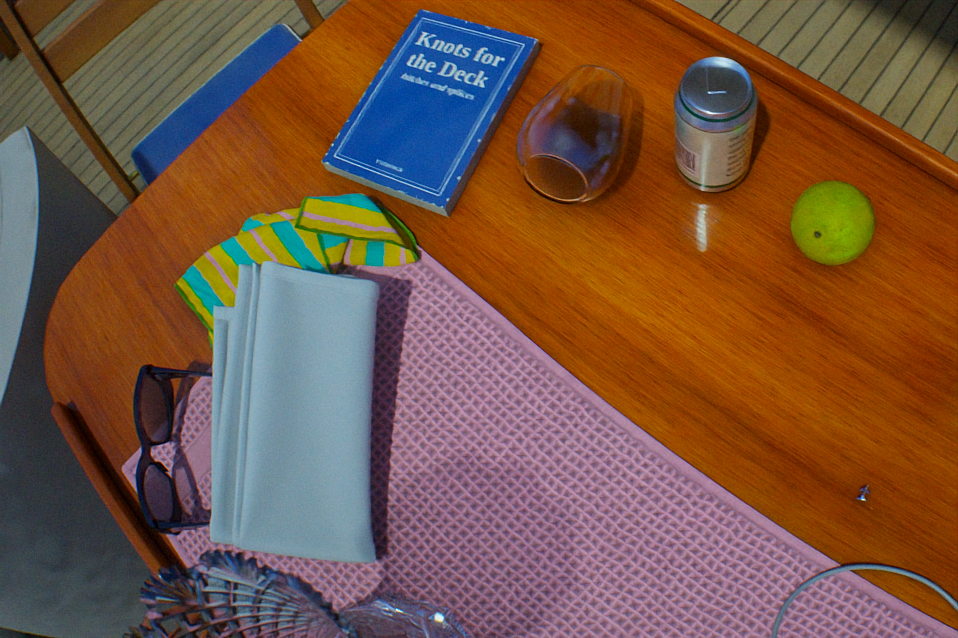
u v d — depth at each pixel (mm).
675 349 625
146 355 610
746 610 495
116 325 626
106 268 661
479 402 597
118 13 1003
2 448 532
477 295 652
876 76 1701
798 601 497
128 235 684
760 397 599
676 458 569
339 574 506
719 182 681
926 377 600
